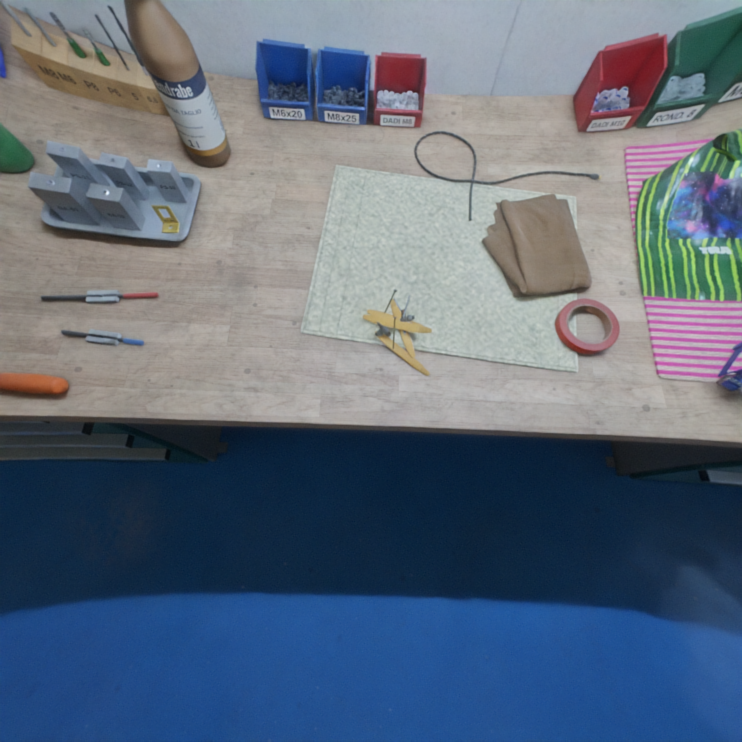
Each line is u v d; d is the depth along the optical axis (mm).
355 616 1359
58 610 1350
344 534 1443
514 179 860
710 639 1397
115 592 1364
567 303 755
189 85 702
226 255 768
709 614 1419
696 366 719
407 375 698
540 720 1296
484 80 934
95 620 1340
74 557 1396
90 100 874
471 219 808
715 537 1498
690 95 912
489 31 861
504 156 881
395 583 1397
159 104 860
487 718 1288
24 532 1421
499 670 1326
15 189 792
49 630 1335
